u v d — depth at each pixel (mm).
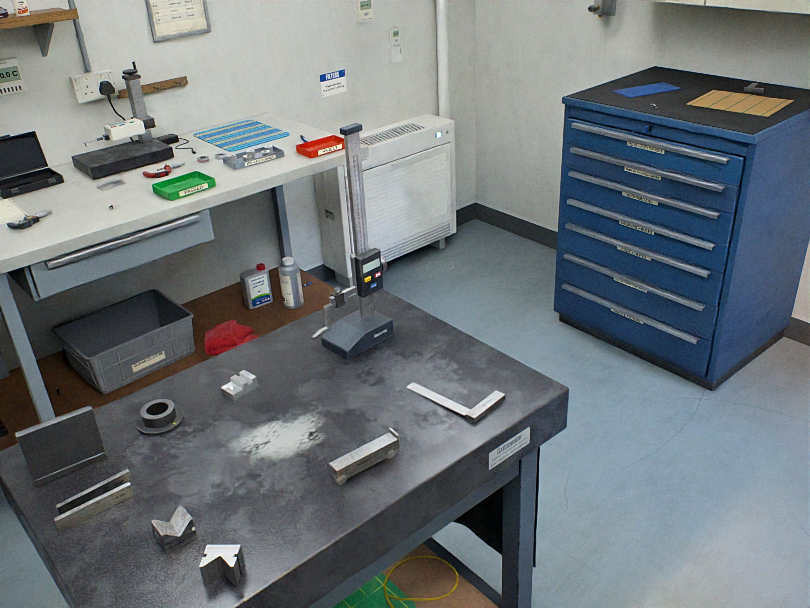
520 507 1599
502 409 1441
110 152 2769
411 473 1303
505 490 1616
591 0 3339
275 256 3591
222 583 1125
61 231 2281
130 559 1174
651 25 3168
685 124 2548
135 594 1117
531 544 1688
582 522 2381
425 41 3728
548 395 1471
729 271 2641
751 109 2611
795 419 2754
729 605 2103
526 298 3596
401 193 3696
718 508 2406
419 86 3803
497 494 1876
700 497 2449
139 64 2880
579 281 3166
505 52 3811
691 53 3080
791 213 2781
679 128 2570
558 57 3577
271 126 3105
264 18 3141
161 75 2947
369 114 3660
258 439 1401
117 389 2785
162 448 1395
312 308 3220
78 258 2256
